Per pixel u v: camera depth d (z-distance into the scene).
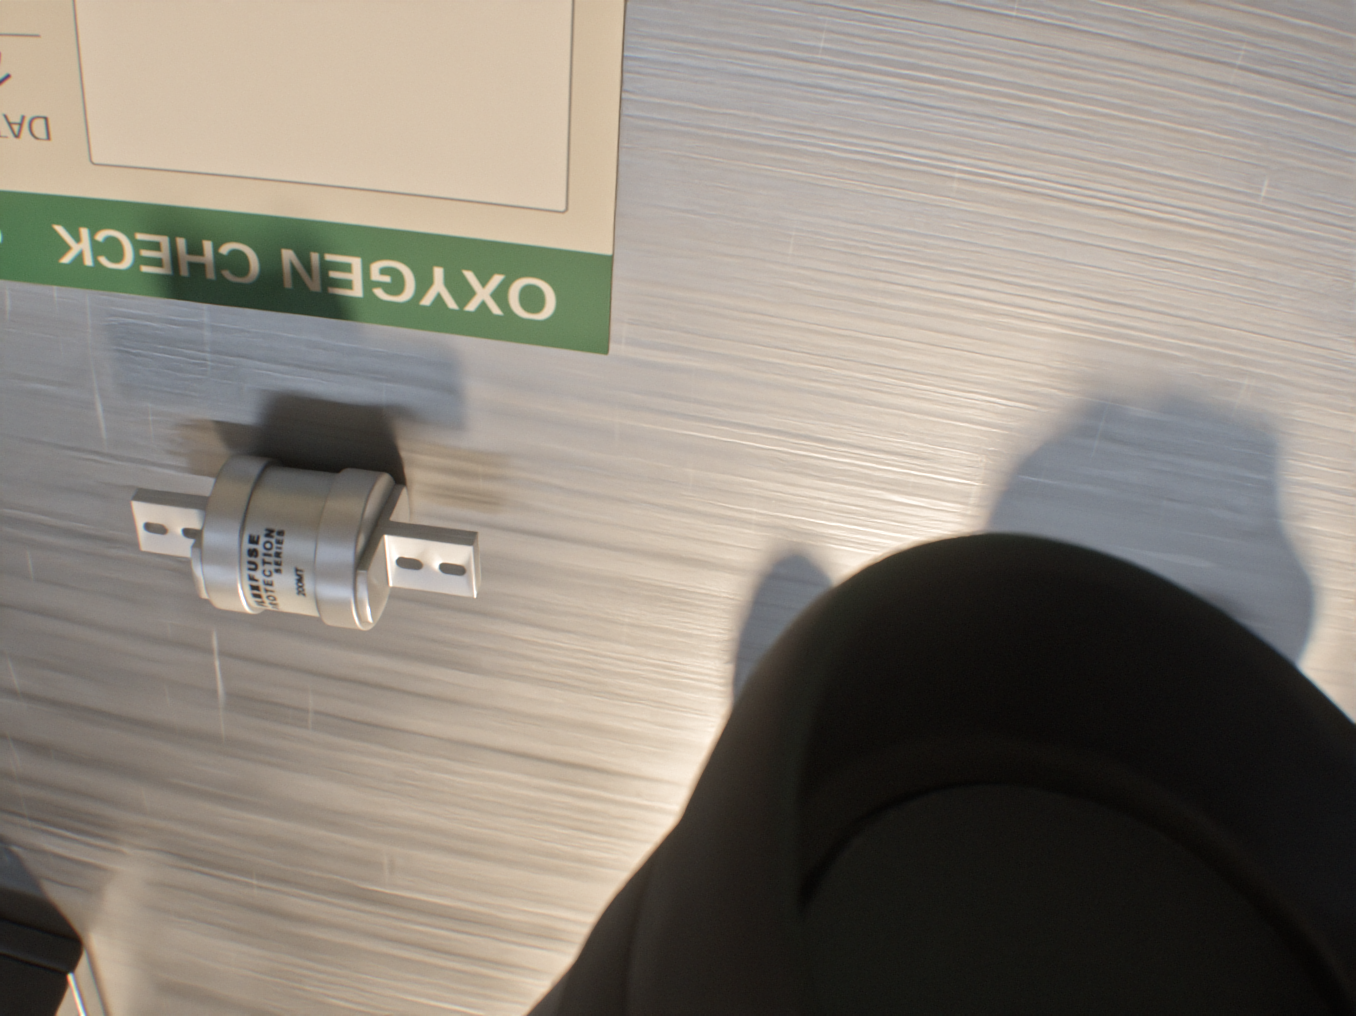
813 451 0.302
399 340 0.303
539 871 0.390
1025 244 0.269
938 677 0.060
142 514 0.318
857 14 0.249
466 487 0.321
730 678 0.340
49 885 0.437
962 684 0.061
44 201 0.295
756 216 0.275
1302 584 0.300
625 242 0.282
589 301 0.289
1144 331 0.274
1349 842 0.063
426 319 0.297
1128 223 0.263
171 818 0.405
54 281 0.306
